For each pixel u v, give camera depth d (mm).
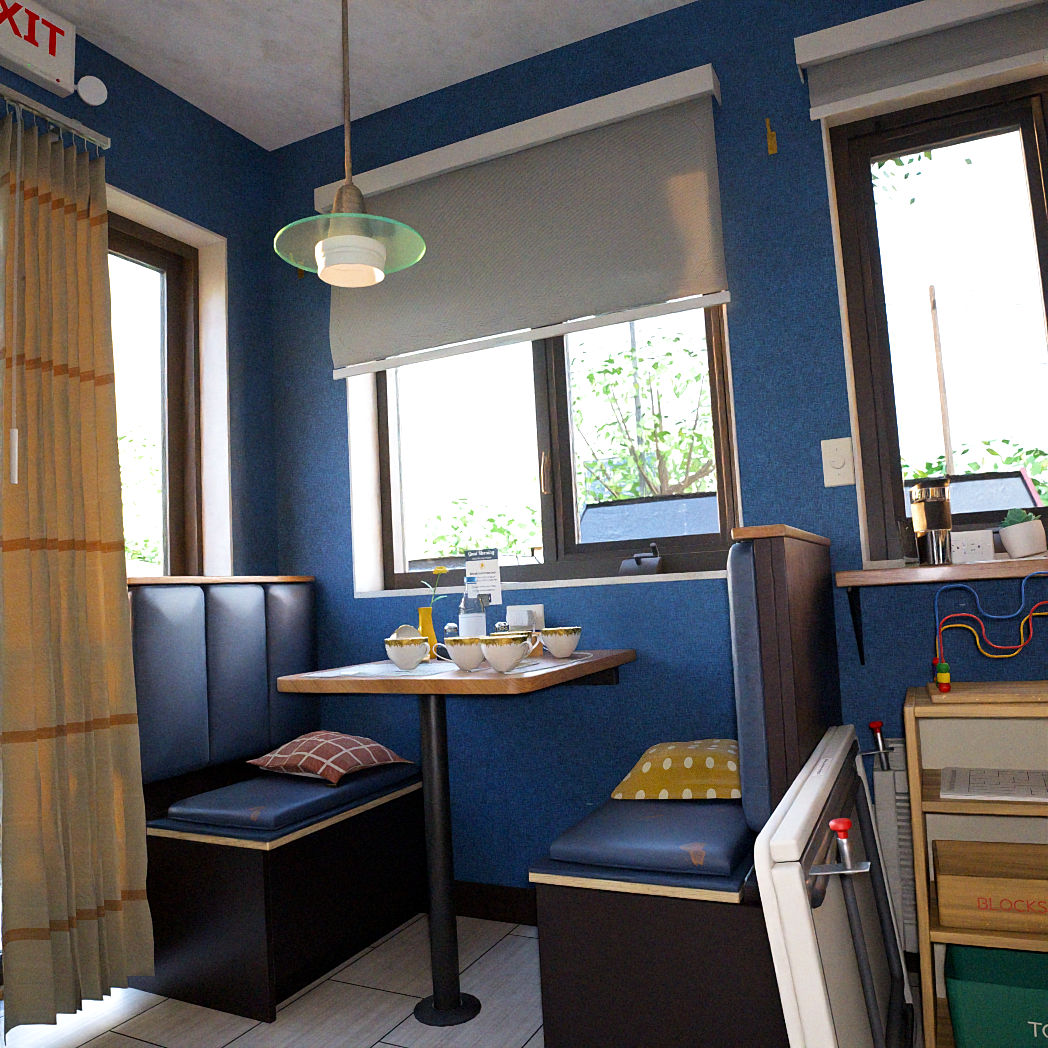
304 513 2708
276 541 2746
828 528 2005
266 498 2721
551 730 2294
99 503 2061
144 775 2018
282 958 1845
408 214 2540
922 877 1398
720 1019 1377
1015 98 1998
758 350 2099
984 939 1354
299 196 2788
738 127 2147
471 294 2408
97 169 2124
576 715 2264
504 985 1934
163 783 2120
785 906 947
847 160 2167
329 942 1989
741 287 2125
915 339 2086
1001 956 1542
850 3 2035
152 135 2403
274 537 2739
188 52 2304
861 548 1970
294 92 2530
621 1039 1449
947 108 2064
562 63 2380
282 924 1855
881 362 2140
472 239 2433
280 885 1862
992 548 1783
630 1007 1445
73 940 1800
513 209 2379
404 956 2122
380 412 2779
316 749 2215
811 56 1981
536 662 1939
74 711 1896
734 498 2257
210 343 2640
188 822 1983
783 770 1357
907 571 1706
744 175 2134
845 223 2163
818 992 926
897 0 1986
